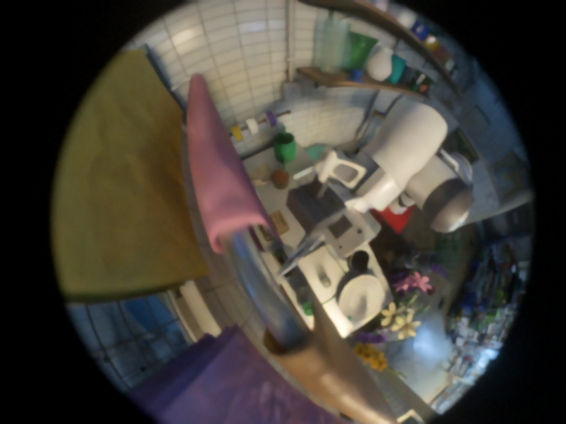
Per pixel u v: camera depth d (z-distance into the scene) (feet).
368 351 1.194
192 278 0.353
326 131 2.835
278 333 0.176
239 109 1.434
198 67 0.578
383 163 0.445
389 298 1.820
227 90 1.068
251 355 0.312
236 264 0.202
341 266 1.974
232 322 0.666
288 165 2.360
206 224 0.216
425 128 0.278
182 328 0.427
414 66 0.914
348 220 0.672
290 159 2.277
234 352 0.266
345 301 1.737
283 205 2.186
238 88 1.117
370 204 0.599
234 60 0.718
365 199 0.549
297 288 1.869
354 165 0.481
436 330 3.459
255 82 1.140
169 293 0.471
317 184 0.356
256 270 0.204
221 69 0.756
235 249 0.206
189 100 0.332
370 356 1.115
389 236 4.898
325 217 0.358
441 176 0.368
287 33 0.542
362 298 1.740
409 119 0.307
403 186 0.474
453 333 2.550
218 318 0.570
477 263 3.795
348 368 0.193
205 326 0.512
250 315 0.923
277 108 1.725
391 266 3.284
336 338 0.307
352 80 1.005
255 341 0.718
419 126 0.289
